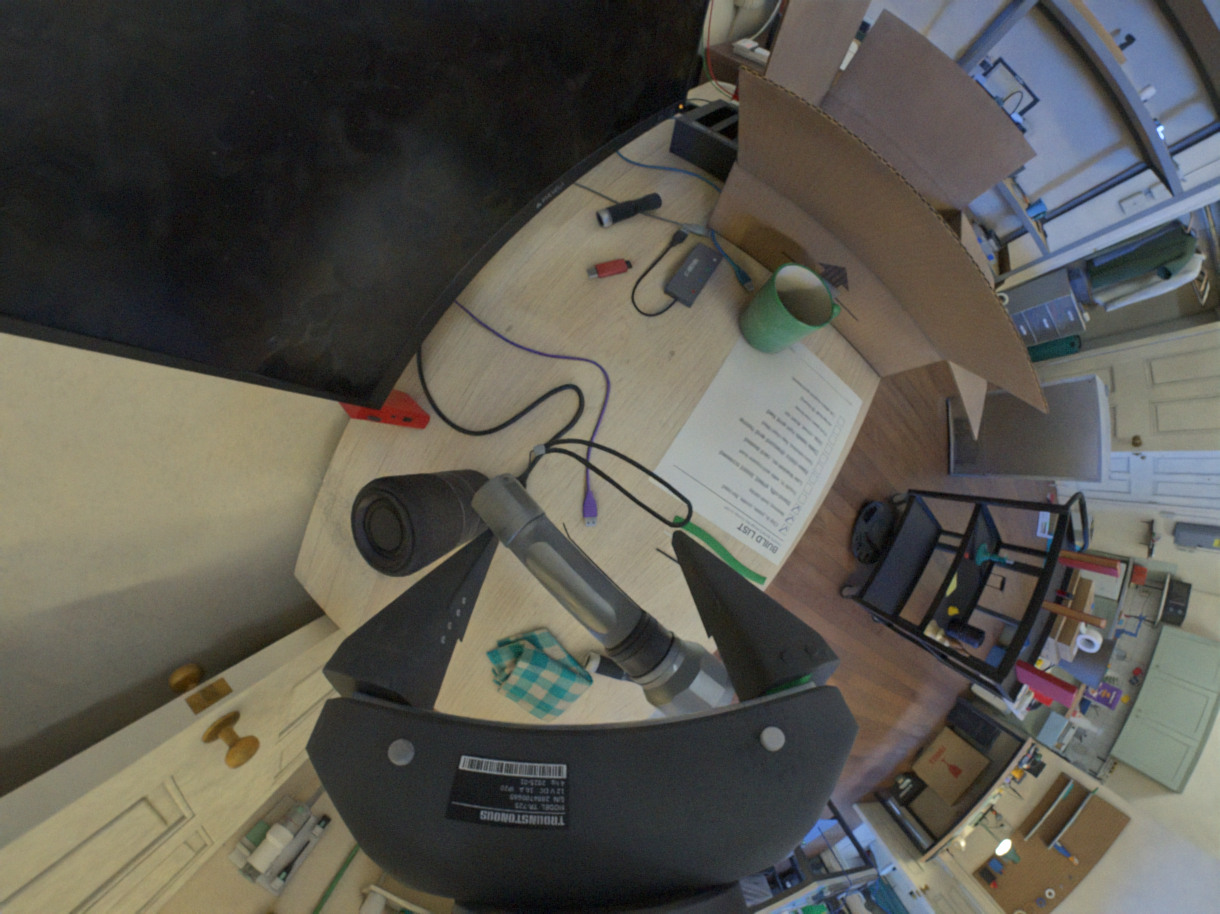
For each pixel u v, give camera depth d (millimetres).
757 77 80
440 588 90
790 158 147
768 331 288
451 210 149
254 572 274
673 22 100
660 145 336
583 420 330
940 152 189
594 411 331
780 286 289
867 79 167
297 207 64
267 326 86
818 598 1110
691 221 337
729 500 337
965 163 170
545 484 328
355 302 134
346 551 314
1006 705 794
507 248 326
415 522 167
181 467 126
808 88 175
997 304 90
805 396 342
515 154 149
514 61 81
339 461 315
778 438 340
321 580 311
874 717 1143
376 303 150
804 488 341
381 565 164
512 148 142
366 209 97
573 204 330
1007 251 682
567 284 329
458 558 111
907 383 1138
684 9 89
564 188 222
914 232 115
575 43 89
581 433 330
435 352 322
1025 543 1235
